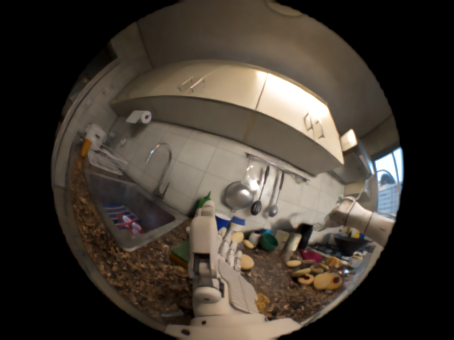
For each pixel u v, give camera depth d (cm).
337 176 63.0
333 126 44.7
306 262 21.5
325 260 18.9
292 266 20.7
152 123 77.4
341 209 18.8
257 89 46.1
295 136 43.5
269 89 47.3
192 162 67.5
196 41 48.1
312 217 58.3
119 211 33.9
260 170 67.5
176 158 68.0
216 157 69.0
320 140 38.5
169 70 59.8
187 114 59.6
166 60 75.1
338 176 61.9
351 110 43.3
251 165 68.3
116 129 77.9
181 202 60.2
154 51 49.3
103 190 26.0
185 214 58.2
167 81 50.3
